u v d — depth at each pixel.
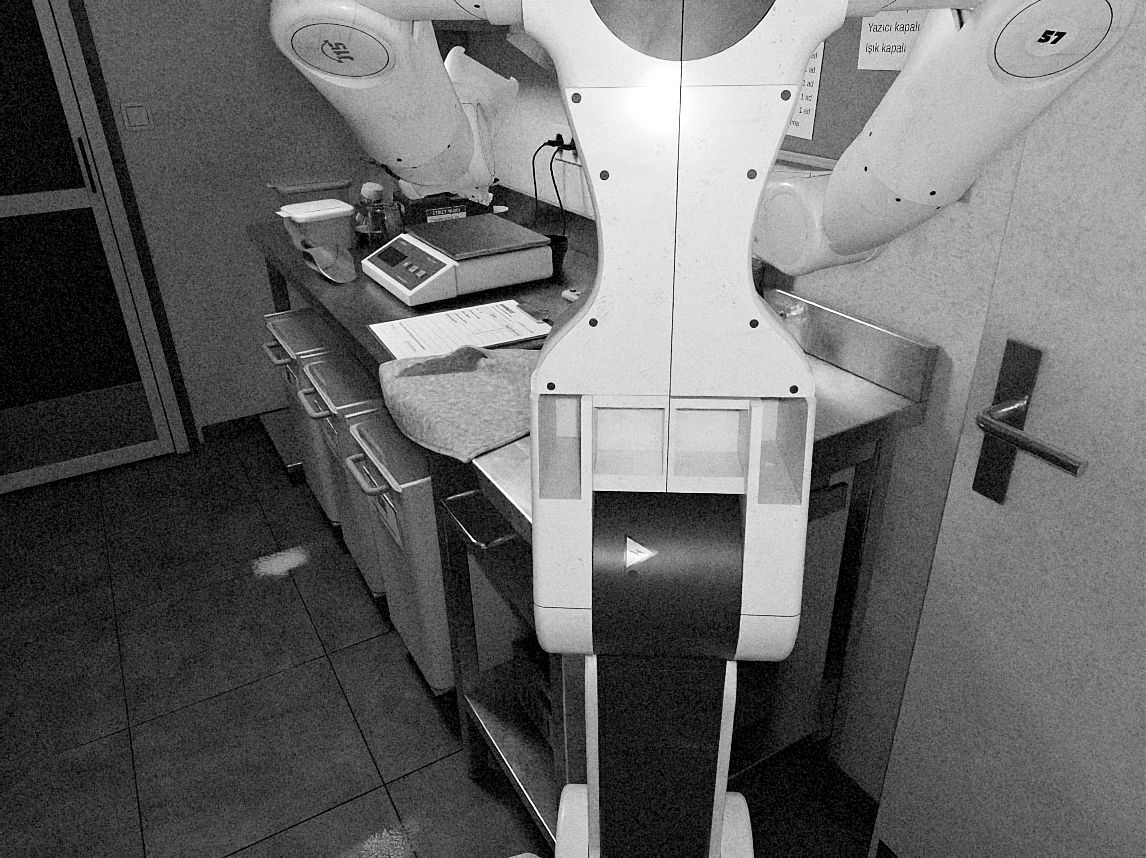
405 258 1.757
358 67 0.590
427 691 1.947
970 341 1.151
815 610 1.594
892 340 1.242
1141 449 0.826
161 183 2.676
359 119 0.642
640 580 0.601
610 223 0.536
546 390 0.580
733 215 0.528
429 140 0.680
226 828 1.634
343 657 2.054
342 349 2.117
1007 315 0.919
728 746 0.737
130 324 2.759
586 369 0.573
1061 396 0.887
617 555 0.604
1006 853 1.112
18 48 2.446
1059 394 0.888
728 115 0.508
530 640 1.532
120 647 2.103
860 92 1.188
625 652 0.642
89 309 2.690
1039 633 0.983
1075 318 0.853
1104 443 0.858
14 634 2.156
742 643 0.615
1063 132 0.818
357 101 0.619
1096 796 0.968
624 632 0.617
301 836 1.614
